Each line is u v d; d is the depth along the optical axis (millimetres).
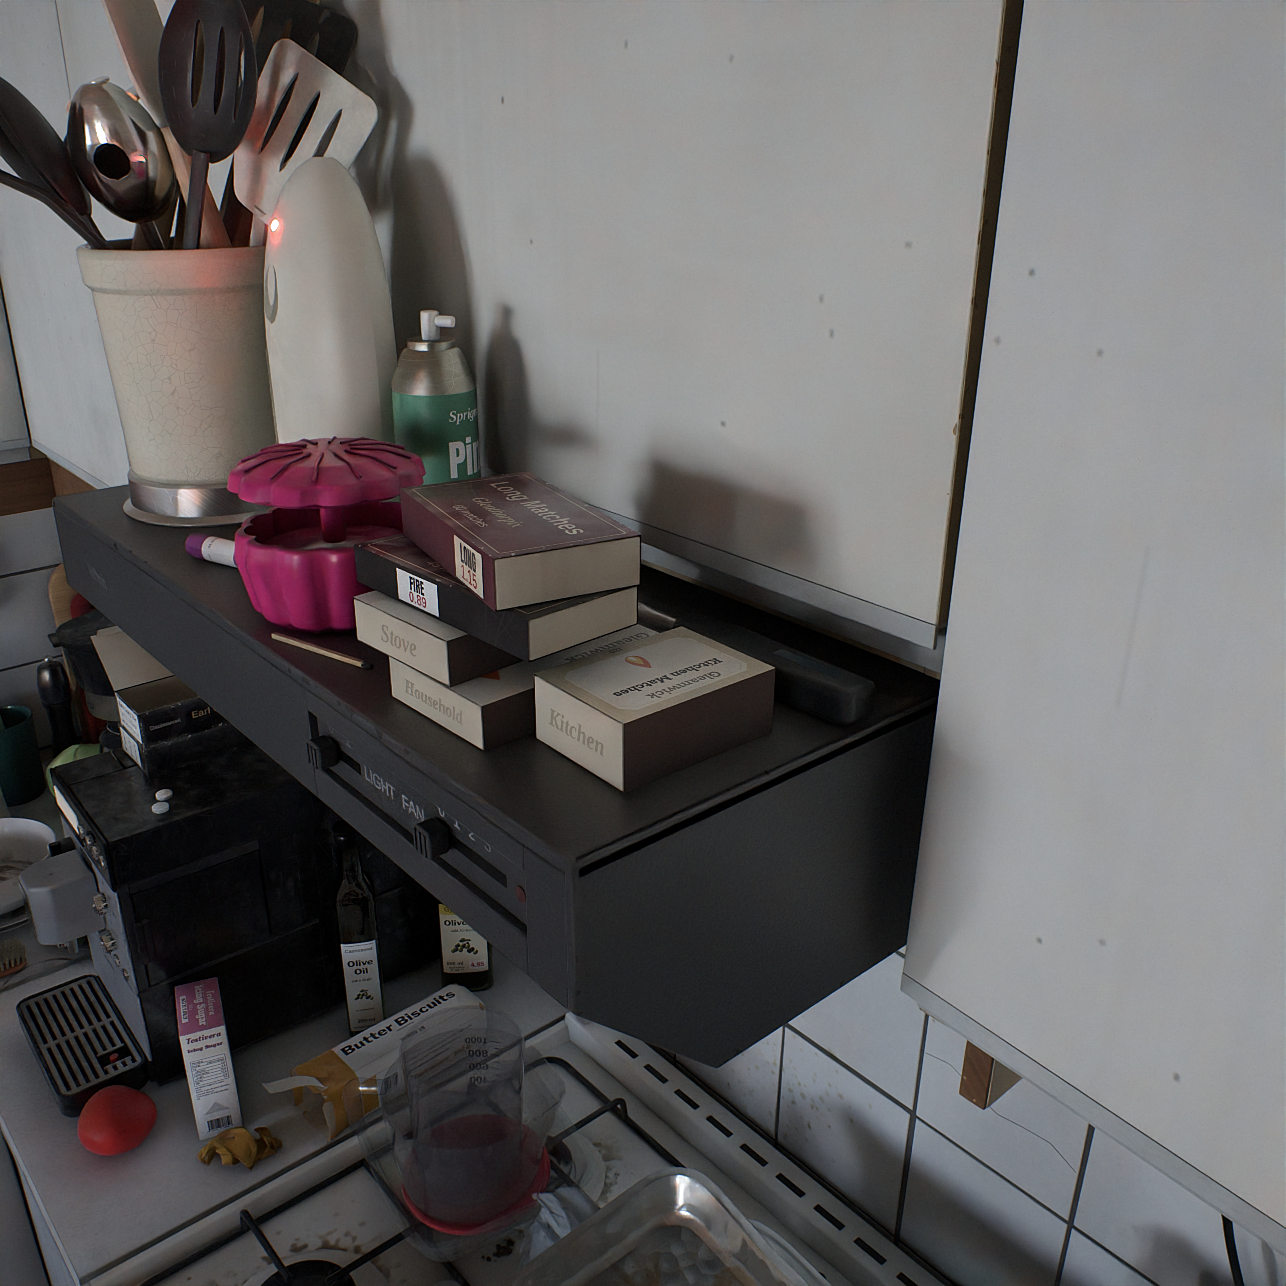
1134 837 430
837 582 516
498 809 432
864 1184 1115
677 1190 1007
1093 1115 476
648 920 434
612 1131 1241
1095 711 430
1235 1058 418
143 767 1283
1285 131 333
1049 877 465
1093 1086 472
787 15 459
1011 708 460
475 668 485
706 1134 1207
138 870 1187
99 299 709
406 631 491
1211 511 378
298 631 588
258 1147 1203
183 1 638
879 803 517
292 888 1314
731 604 627
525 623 445
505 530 473
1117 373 392
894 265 451
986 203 418
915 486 470
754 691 474
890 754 510
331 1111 1211
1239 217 349
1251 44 334
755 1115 1223
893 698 521
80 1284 1071
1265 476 361
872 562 497
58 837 1758
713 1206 985
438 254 689
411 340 632
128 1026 1350
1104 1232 905
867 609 506
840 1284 1072
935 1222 1052
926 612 482
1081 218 389
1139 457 393
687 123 514
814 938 515
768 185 488
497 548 452
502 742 477
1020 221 407
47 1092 1282
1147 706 413
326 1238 1113
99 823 1190
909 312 452
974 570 459
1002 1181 975
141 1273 1068
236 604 622
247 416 738
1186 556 388
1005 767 470
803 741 483
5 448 1512
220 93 696
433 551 504
